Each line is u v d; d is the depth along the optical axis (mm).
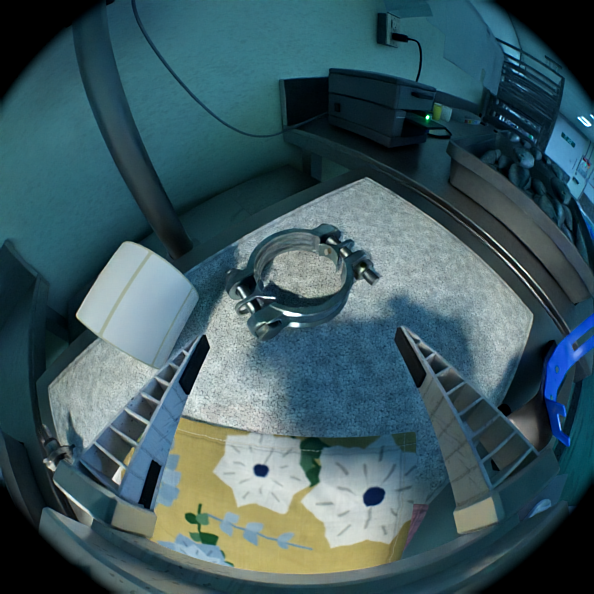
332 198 247
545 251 175
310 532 84
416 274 186
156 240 377
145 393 67
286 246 197
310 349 157
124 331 99
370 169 293
